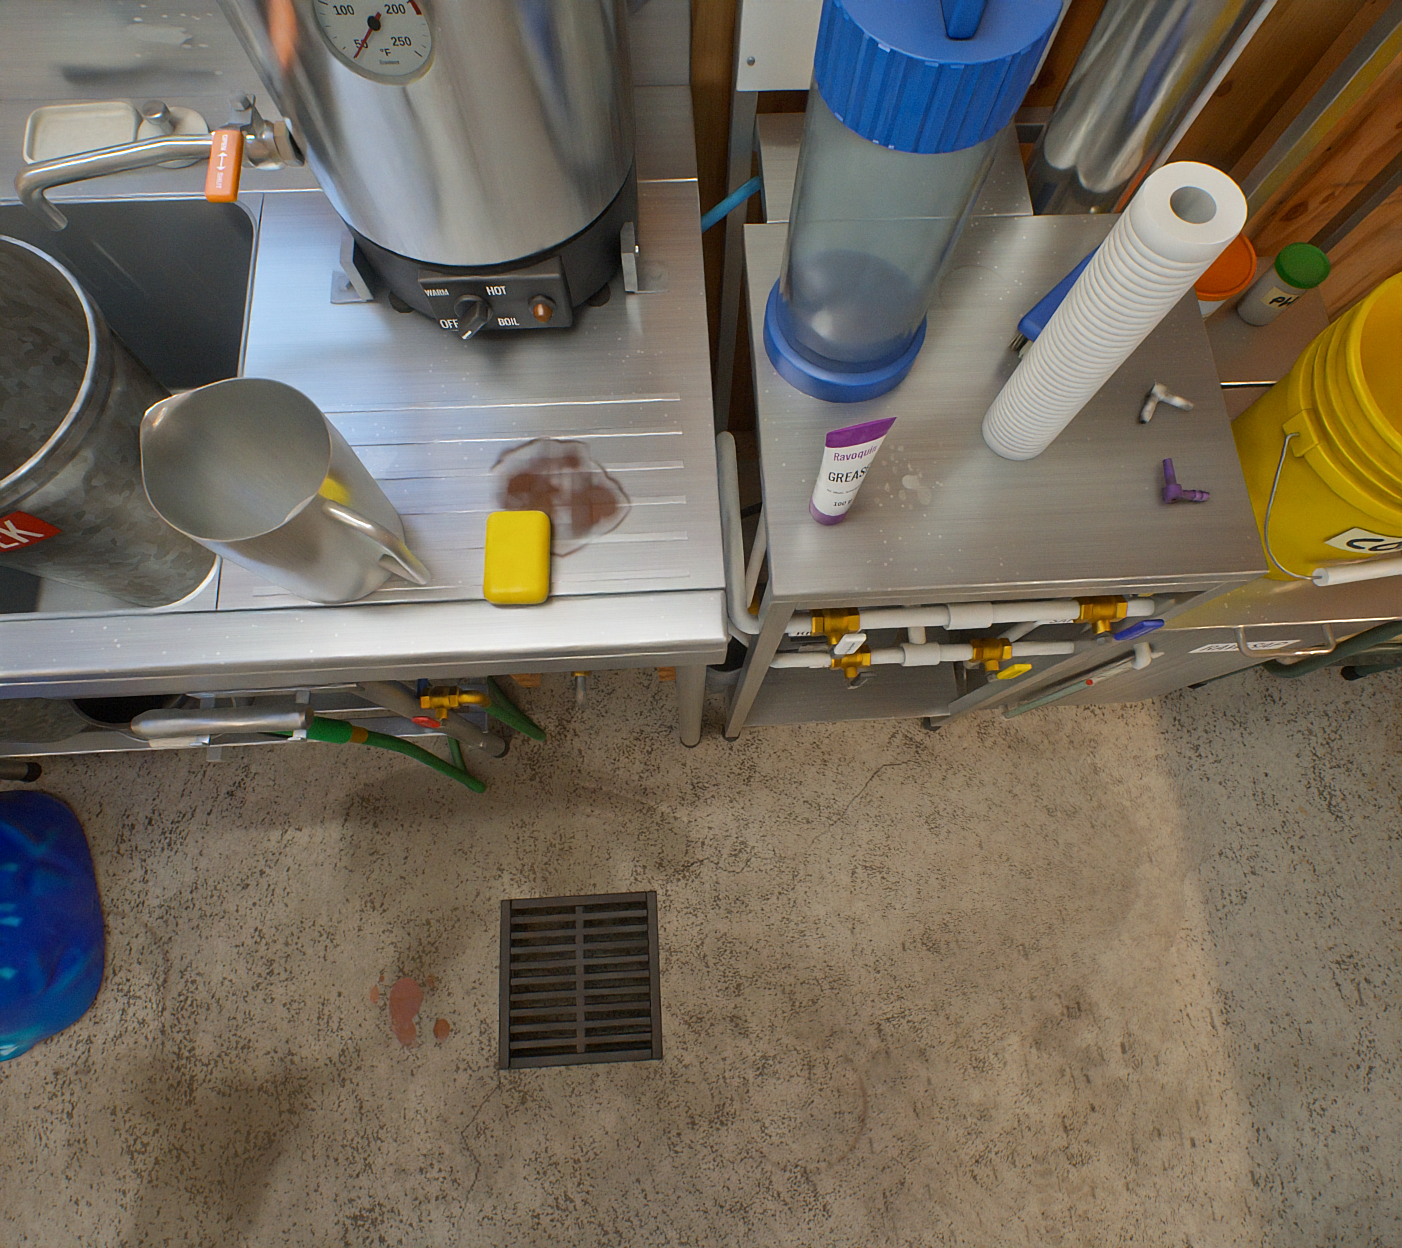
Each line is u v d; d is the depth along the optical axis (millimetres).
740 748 1501
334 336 691
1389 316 773
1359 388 677
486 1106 1330
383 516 586
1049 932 1422
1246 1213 1308
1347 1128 1345
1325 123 630
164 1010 1361
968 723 1522
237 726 768
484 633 621
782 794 1479
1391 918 1439
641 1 676
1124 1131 1338
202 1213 1281
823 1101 1342
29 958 1216
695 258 720
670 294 709
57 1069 1333
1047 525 655
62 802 1426
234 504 582
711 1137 1324
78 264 798
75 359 824
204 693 793
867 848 1455
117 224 751
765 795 1478
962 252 727
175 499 518
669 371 687
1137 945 1418
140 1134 1310
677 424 674
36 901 1248
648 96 770
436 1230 1281
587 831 1454
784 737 1508
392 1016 1365
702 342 696
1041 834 1468
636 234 726
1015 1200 1307
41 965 1233
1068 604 769
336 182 557
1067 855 1459
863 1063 1358
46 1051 1340
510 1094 1336
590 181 582
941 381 690
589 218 611
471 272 612
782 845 1454
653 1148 1318
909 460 668
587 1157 1313
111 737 1291
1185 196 448
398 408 671
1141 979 1403
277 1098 1328
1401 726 1536
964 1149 1326
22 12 678
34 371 822
